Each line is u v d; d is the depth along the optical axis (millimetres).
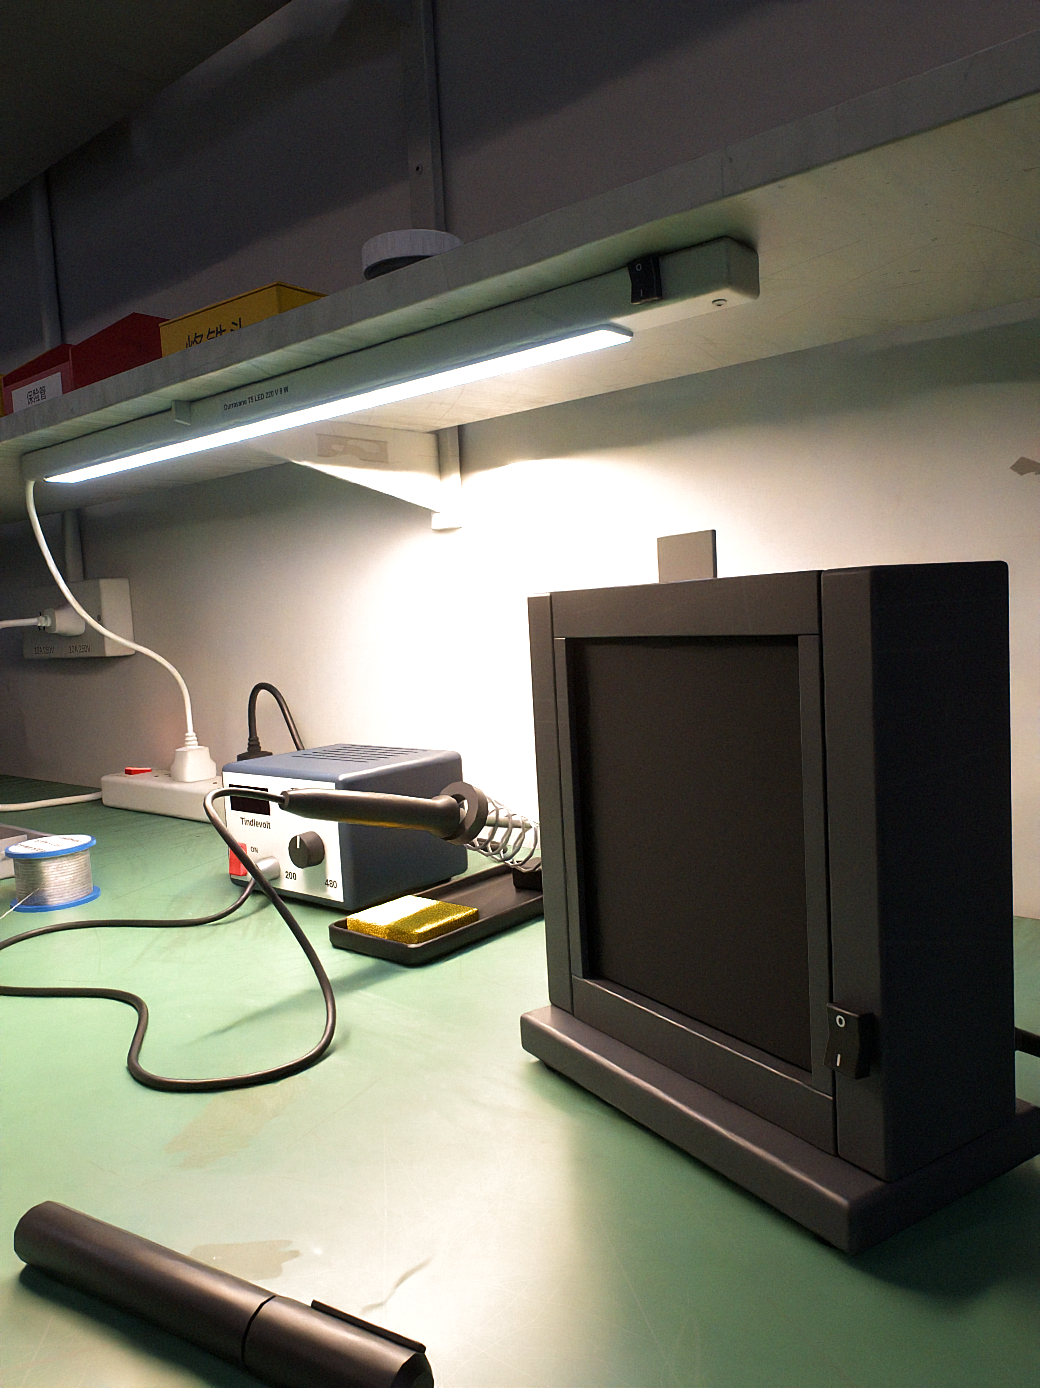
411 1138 361
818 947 294
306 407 561
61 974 556
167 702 1112
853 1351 248
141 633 1132
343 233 859
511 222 745
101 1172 350
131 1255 276
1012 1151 311
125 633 1131
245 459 859
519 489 766
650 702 358
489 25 739
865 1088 285
